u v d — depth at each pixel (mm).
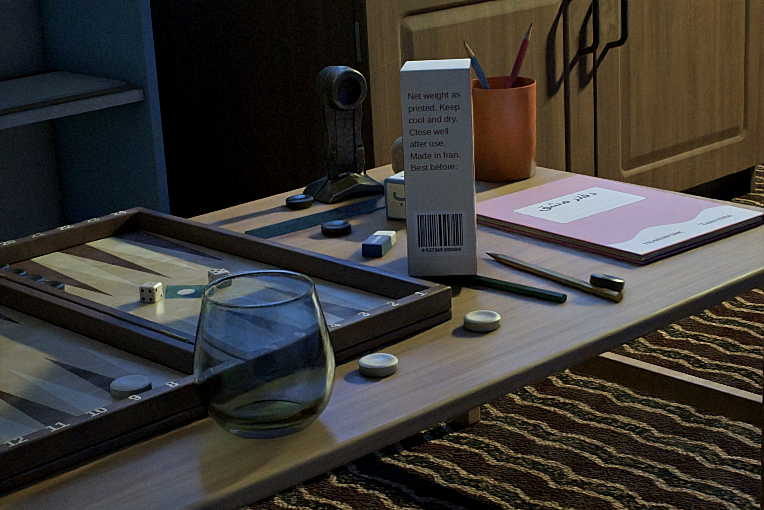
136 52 1984
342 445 955
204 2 2147
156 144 2008
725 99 2463
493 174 1551
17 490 914
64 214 2223
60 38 2115
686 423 1696
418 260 1231
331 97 1493
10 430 981
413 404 1008
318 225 1435
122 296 1234
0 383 1062
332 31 1960
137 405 969
